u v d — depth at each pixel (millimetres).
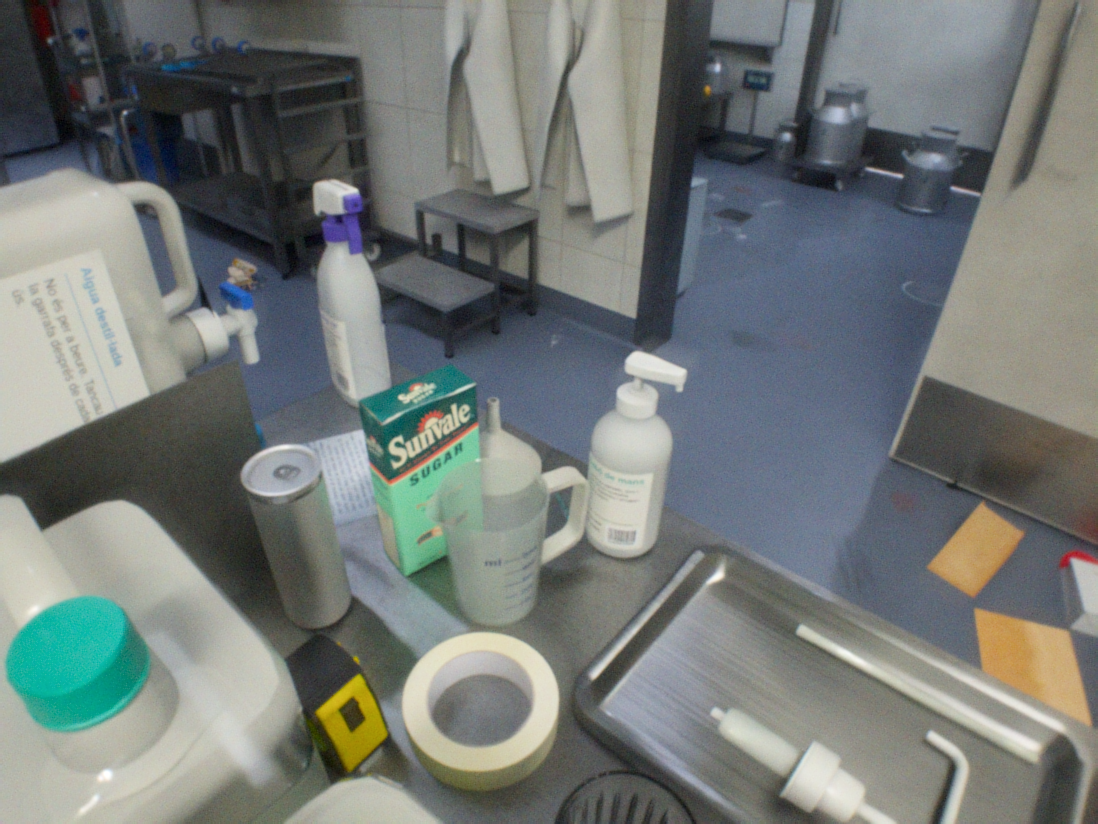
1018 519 1767
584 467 735
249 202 3168
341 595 549
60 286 388
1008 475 1756
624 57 2055
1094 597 1437
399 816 219
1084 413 1562
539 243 2641
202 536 527
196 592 298
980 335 1663
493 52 2233
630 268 2401
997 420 1719
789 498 1847
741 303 2884
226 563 556
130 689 216
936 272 3239
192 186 3596
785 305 2876
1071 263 1453
